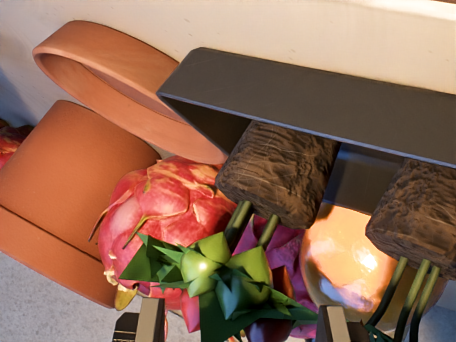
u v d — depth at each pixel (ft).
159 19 1.222
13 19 1.660
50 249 1.899
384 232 0.982
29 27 1.653
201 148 1.579
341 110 1.014
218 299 1.042
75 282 1.912
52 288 3.240
